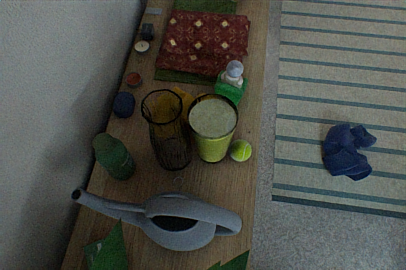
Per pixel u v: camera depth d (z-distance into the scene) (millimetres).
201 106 535
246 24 796
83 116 612
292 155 1501
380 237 1329
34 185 480
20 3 400
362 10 1928
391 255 1296
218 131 512
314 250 1310
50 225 541
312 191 1419
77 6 538
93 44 615
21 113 429
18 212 449
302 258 1297
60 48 503
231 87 647
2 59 382
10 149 416
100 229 590
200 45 767
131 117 699
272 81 1704
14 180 432
